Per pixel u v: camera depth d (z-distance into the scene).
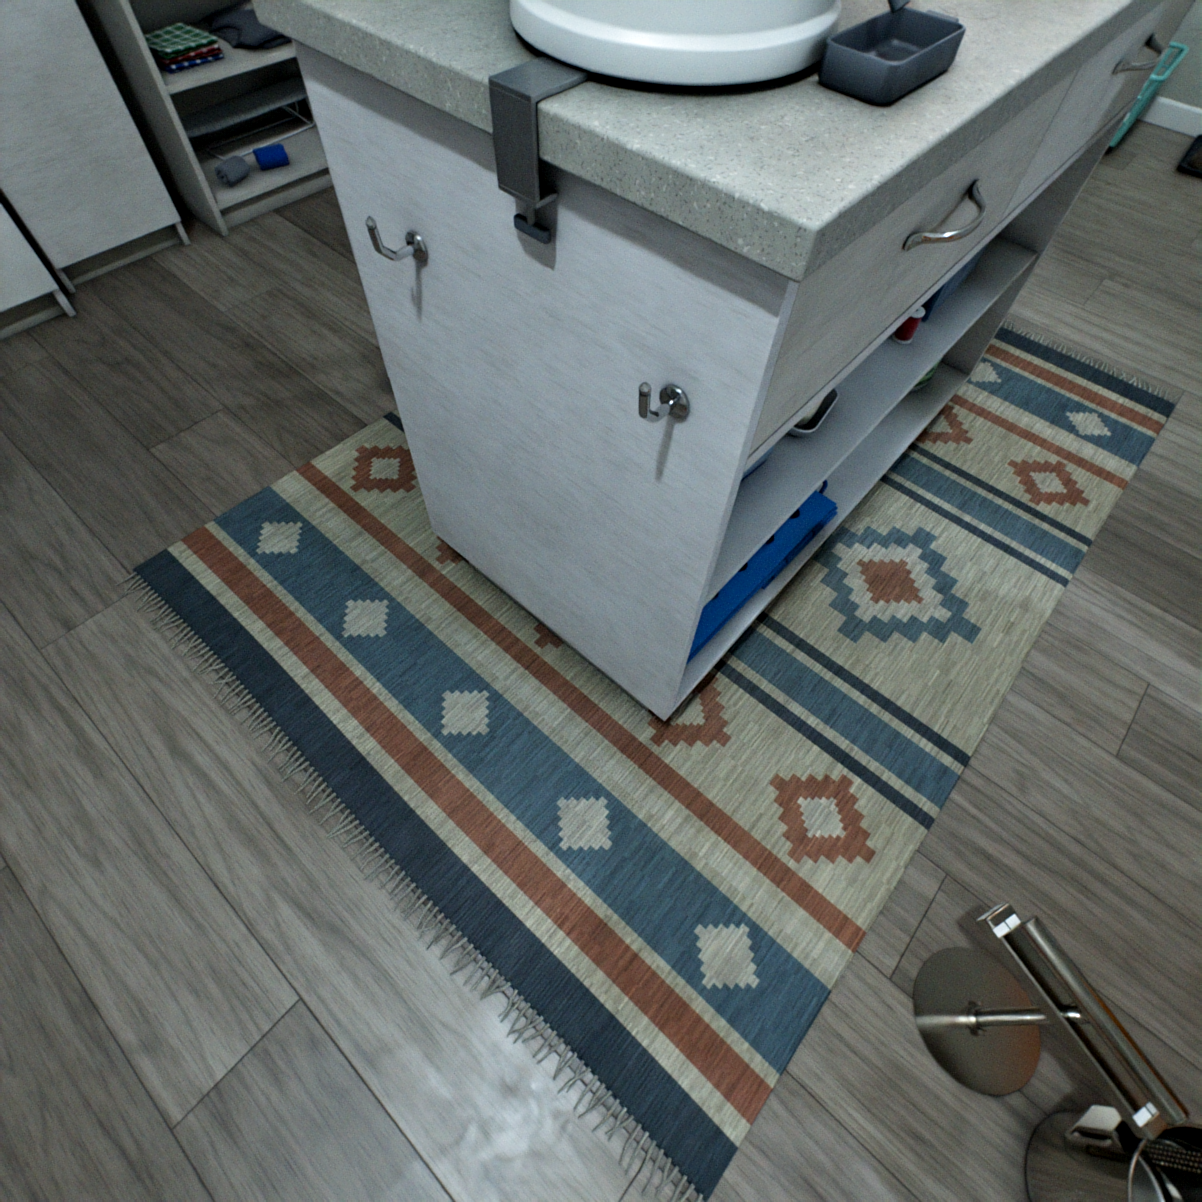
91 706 1.165
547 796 1.102
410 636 1.259
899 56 0.539
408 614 1.286
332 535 1.385
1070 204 1.254
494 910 1.005
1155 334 1.890
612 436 0.696
